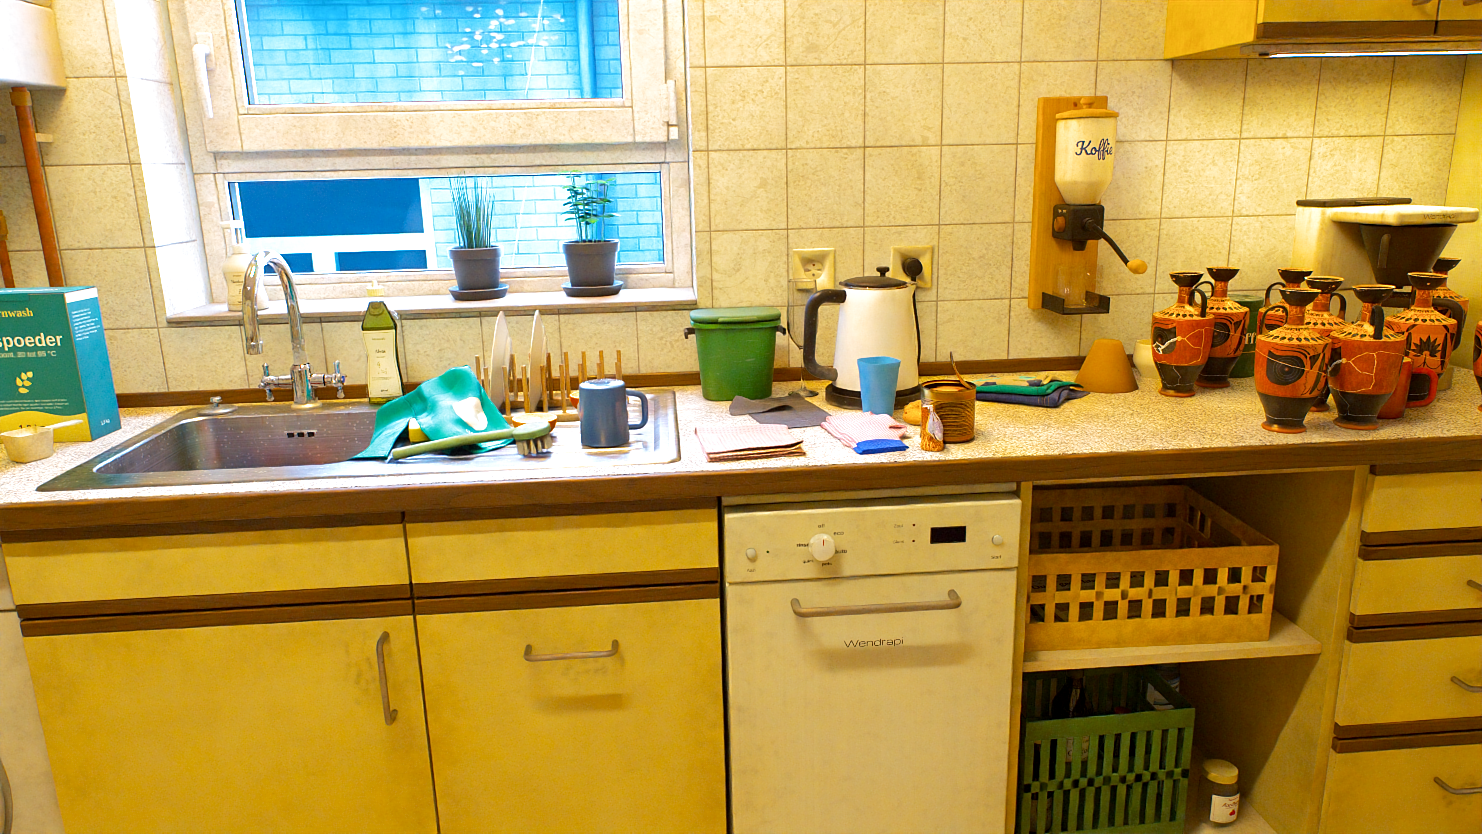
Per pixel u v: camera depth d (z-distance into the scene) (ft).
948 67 6.244
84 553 4.624
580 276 6.640
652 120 6.737
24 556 4.605
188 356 6.295
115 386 6.303
